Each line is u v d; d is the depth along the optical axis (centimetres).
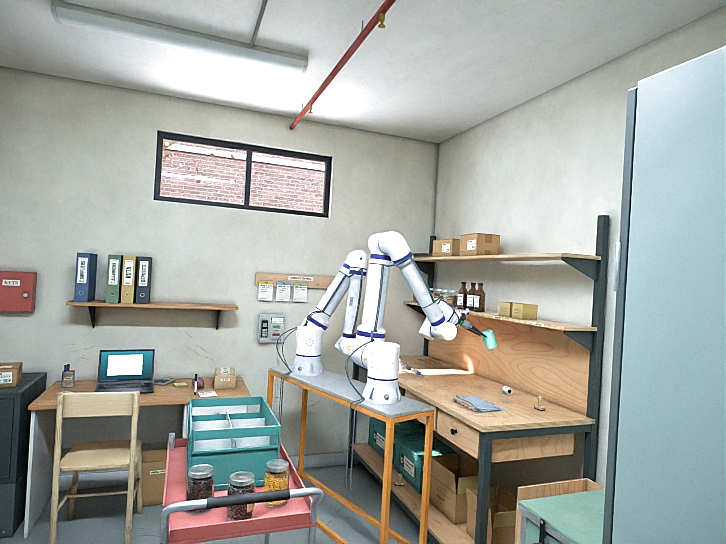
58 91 311.0
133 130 327.2
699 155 48.5
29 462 259.3
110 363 308.6
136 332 330.2
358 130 386.1
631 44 229.1
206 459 157.2
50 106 309.6
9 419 258.2
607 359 237.9
